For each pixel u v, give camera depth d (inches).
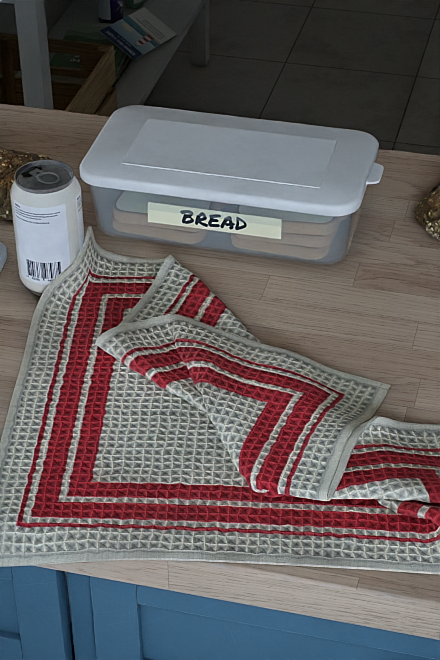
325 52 152.50
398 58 151.30
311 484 47.79
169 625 50.25
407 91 145.82
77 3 144.87
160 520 47.82
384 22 157.78
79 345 55.06
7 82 126.43
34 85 105.37
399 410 52.14
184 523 47.71
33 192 54.78
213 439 50.88
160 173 58.76
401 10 160.01
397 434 50.67
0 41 124.26
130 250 60.11
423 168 64.89
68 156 65.97
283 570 46.19
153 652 51.26
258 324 56.14
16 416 51.93
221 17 159.10
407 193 63.31
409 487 47.72
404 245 60.22
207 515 47.98
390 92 145.70
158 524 47.68
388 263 59.23
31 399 52.64
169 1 145.05
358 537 47.15
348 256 59.64
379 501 48.04
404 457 49.47
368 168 58.96
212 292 57.79
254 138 60.75
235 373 52.68
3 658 52.97
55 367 54.06
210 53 152.57
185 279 57.81
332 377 53.36
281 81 147.69
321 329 55.86
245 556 46.54
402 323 56.11
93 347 54.96
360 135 60.95
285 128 61.46
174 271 58.10
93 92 119.57
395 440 50.39
